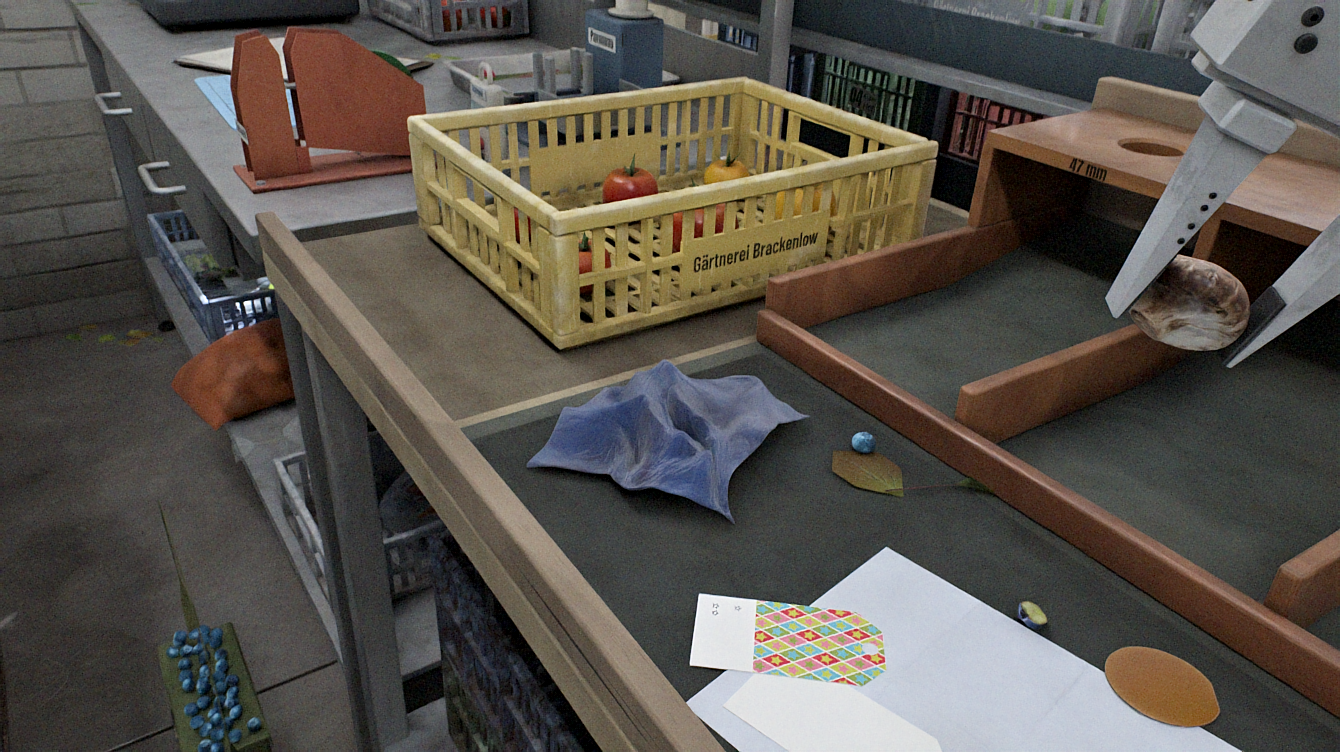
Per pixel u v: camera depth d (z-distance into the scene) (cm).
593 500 59.3
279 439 184.0
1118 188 91.8
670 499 59.6
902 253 83.2
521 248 78.7
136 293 269.0
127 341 258.7
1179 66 94.8
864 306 83.5
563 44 175.5
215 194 108.2
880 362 75.9
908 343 78.9
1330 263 36.5
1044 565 55.5
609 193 96.9
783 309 78.0
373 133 113.2
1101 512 55.4
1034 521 59.0
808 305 79.5
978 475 61.6
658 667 47.8
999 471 60.1
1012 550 56.5
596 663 46.0
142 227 250.3
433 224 94.5
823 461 63.7
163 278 243.8
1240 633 49.6
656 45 125.0
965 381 73.7
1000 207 87.9
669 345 79.1
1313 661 46.9
